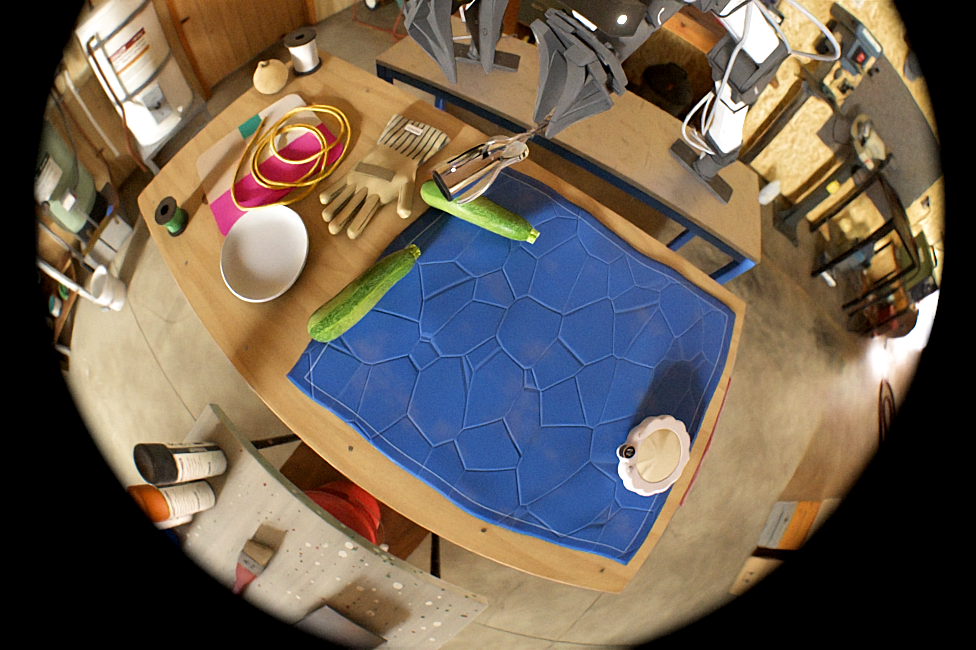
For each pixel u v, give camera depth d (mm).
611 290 514
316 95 646
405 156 567
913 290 909
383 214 527
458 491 334
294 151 561
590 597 675
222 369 997
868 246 1322
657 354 466
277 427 943
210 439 353
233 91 1774
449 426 382
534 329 467
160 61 957
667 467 351
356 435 356
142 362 865
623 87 301
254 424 921
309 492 518
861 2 715
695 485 978
